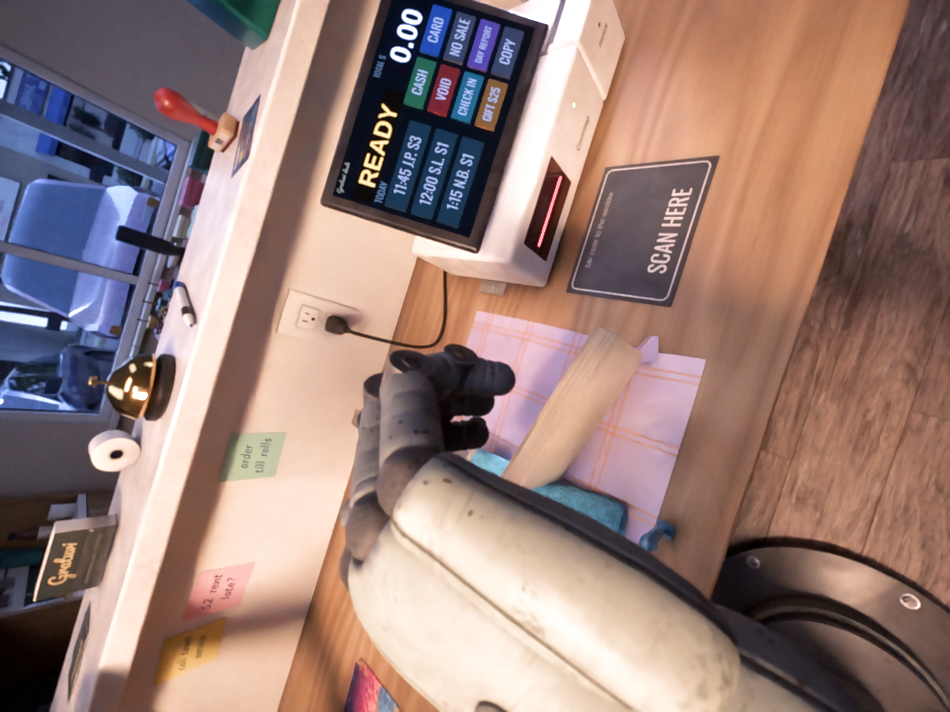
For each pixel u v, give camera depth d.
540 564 0.058
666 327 0.376
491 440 0.488
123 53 1.827
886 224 0.827
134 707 0.506
